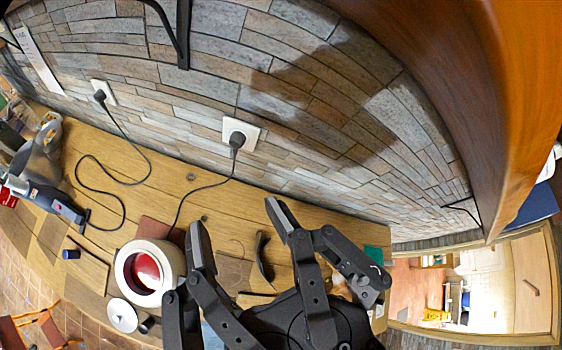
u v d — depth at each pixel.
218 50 0.142
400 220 0.716
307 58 0.155
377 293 0.068
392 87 0.163
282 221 0.096
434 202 0.460
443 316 1.517
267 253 0.452
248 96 0.220
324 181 0.443
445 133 0.198
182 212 0.373
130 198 0.293
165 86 0.185
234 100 0.225
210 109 0.244
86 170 0.206
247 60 0.160
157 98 0.207
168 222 0.341
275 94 0.212
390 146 0.270
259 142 0.323
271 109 0.242
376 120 0.224
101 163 0.251
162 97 0.207
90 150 0.224
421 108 0.175
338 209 0.660
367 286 0.071
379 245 0.707
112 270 0.189
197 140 0.332
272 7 0.096
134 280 0.172
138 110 0.228
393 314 1.558
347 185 0.450
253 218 0.476
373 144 0.278
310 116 0.247
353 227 0.664
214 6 0.087
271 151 0.353
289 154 0.353
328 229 0.091
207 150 0.377
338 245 0.085
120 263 0.155
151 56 0.125
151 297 0.165
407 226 0.818
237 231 0.436
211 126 0.288
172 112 0.245
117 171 0.285
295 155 0.353
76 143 0.181
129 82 0.153
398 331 0.990
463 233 0.881
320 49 0.141
